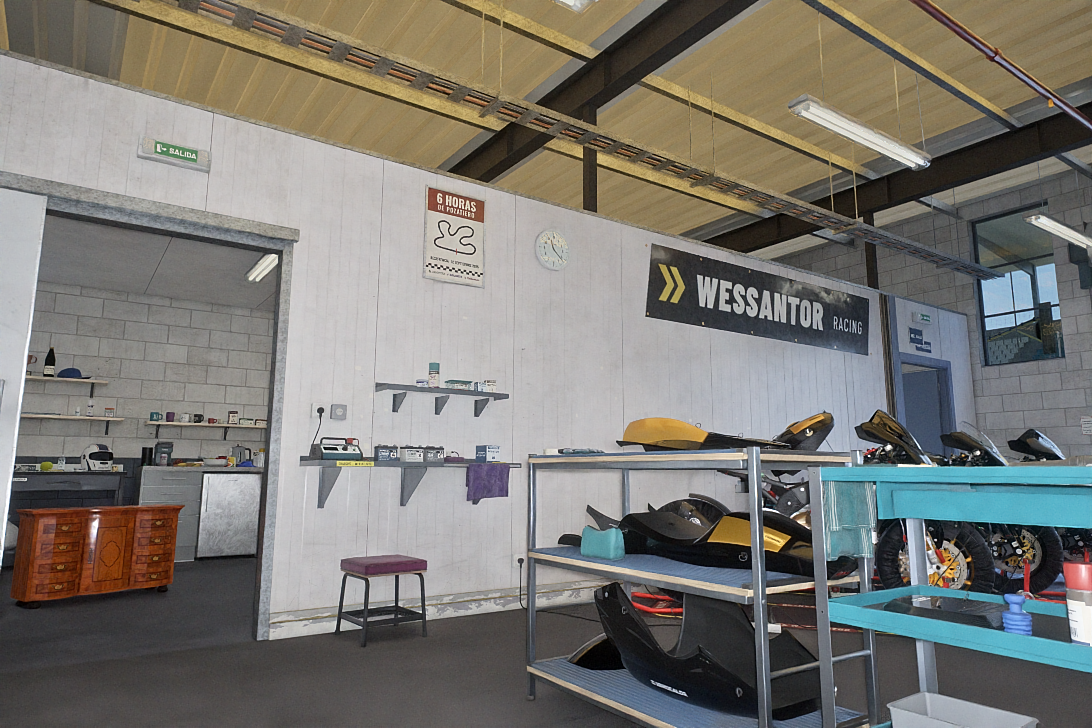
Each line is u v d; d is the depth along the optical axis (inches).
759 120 262.08
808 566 77.20
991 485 73.80
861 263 385.98
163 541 198.82
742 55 221.61
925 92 242.82
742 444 92.73
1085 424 294.97
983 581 156.35
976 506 59.84
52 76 134.34
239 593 196.86
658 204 343.84
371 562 142.31
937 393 320.92
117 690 109.57
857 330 281.75
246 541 276.48
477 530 173.55
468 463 156.99
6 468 120.56
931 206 328.57
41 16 207.39
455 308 177.95
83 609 173.84
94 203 134.46
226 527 273.05
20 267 125.28
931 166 281.37
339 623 147.55
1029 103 249.83
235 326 306.86
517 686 111.93
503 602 173.68
